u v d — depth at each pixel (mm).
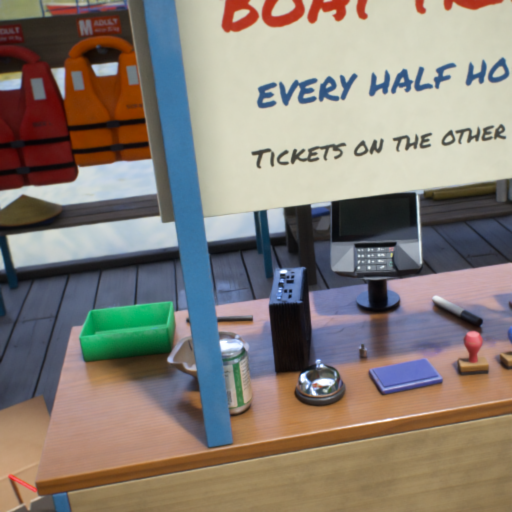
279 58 1034
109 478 1161
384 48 1055
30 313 3703
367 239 1513
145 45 998
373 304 1587
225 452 1183
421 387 1297
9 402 2959
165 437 1218
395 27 1048
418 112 1096
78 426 1266
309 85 1054
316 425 1217
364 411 1243
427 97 1091
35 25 3569
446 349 1410
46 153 3646
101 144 3677
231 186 1084
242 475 1203
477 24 1067
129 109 3643
